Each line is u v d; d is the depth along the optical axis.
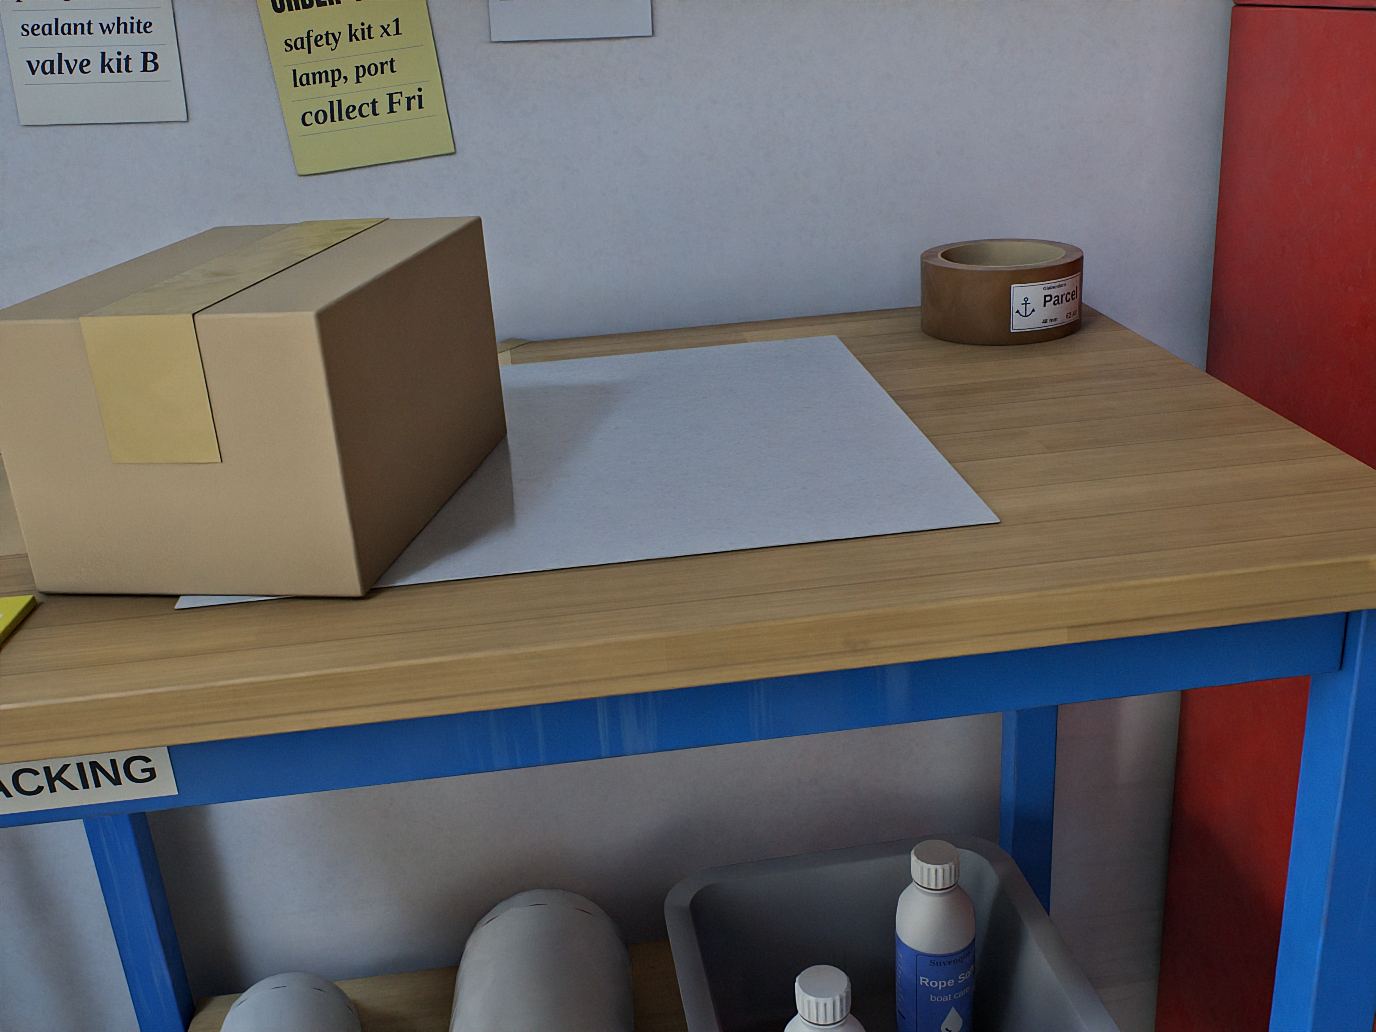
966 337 0.872
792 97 0.931
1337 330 0.844
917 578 0.551
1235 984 1.078
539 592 0.562
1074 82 0.949
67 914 1.094
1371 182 0.793
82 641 0.546
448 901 1.131
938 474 0.655
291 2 0.872
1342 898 0.622
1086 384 0.778
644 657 0.522
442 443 0.653
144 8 0.864
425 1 0.881
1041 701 0.576
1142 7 0.936
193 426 0.545
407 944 1.142
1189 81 0.958
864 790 1.139
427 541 0.617
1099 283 1.004
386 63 0.892
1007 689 0.572
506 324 0.964
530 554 0.596
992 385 0.788
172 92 0.883
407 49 0.890
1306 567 0.542
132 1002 1.131
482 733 0.551
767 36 0.915
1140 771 1.165
